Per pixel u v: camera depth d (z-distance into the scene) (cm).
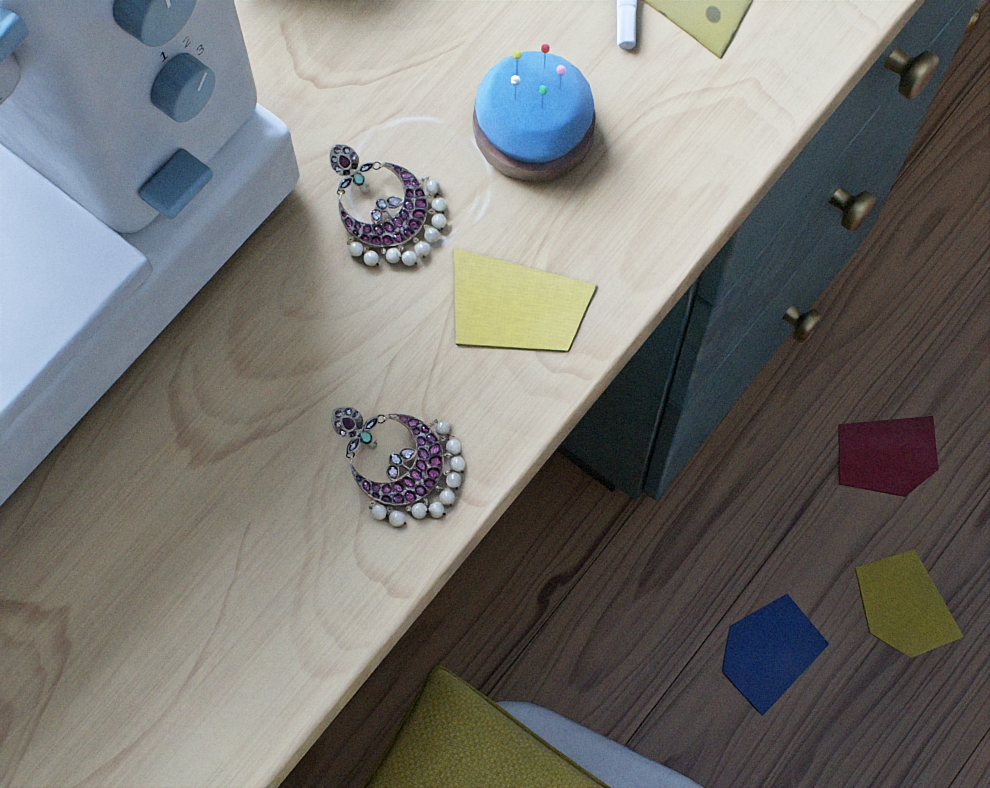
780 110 96.7
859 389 172.1
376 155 95.3
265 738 85.2
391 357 91.6
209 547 88.2
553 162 93.4
